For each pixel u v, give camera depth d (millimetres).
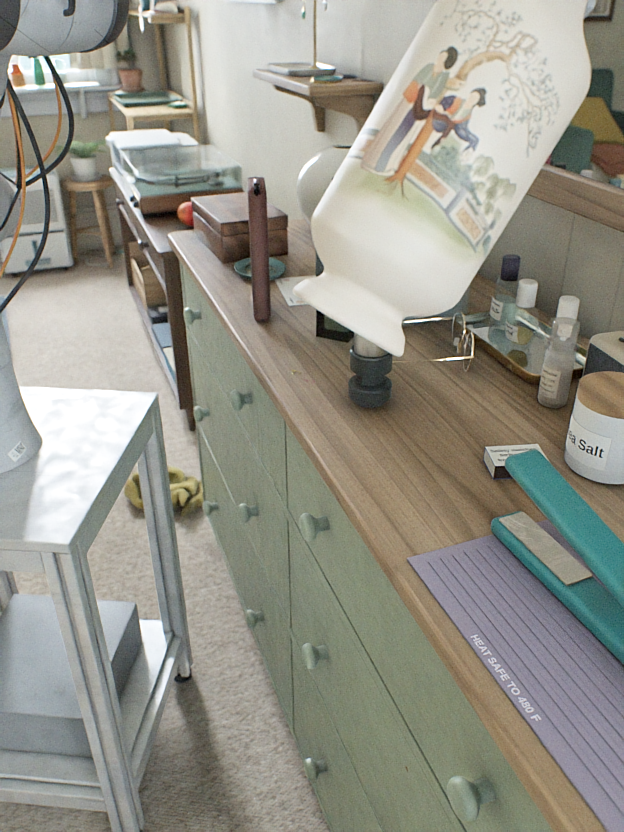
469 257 401
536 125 382
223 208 1378
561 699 510
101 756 1103
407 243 384
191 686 1524
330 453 787
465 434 820
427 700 664
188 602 1734
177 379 2267
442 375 944
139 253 3161
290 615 1140
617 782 456
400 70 399
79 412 1164
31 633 1320
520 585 608
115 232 4090
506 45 367
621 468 720
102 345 2988
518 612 580
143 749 1242
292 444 946
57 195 3564
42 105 3662
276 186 2379
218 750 1395
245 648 1612
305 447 819
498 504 708
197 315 1405
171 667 1394
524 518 652
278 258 1357
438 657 622
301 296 417
